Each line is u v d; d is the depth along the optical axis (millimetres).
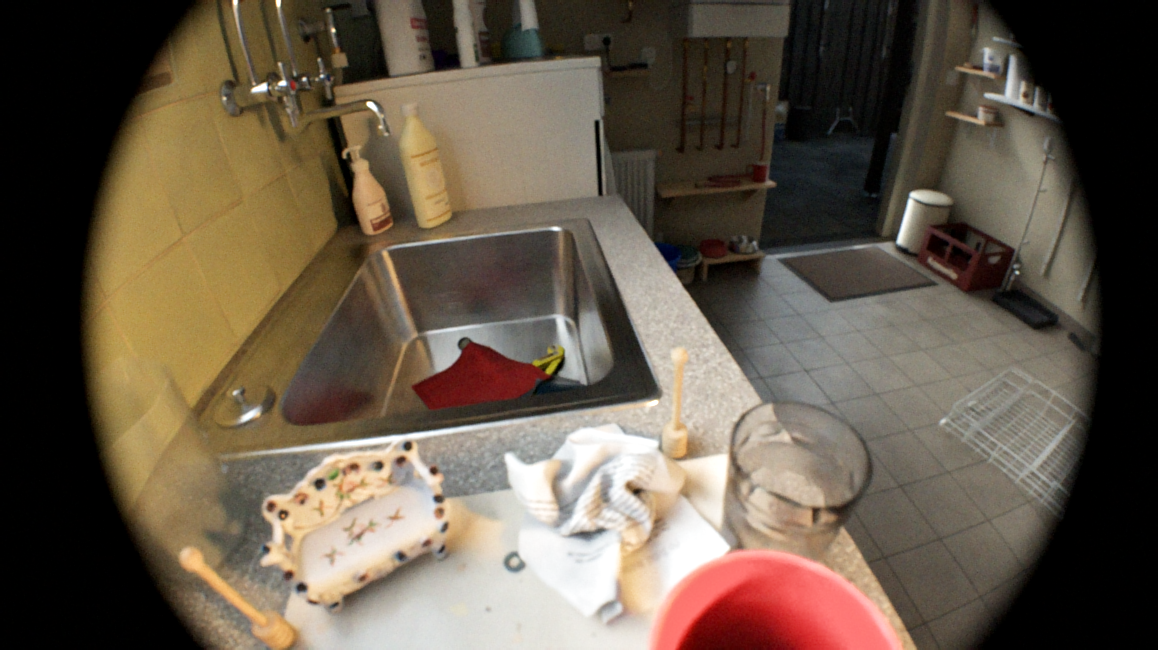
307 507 285
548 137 952
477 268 858
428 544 290
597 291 623
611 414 424
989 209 2289
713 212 2522
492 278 873
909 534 1174
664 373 470
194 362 473
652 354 499
